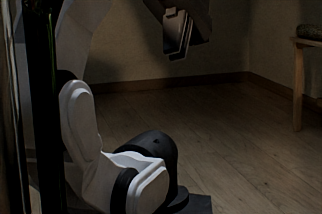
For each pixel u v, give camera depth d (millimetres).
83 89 971
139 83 3734
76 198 1182
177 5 704
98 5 1055
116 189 1195
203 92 3609
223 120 2930
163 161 1349
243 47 3863
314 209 1825
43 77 324
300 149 2421
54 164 353
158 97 3521
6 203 309
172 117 3031
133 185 1208
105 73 3677
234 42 3840
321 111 2946
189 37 710
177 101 3393
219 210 1847
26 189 730
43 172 379
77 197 1183
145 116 3076
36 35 335
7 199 321
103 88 3685
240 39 3845
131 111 3198
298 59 2594
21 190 551
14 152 475
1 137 321
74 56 1026
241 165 2257
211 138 2630
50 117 357
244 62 3890
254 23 3730
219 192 1995
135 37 3670
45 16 327
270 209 1839
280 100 3311
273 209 1838
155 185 1288
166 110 3187
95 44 3619
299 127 2675
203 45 3792
